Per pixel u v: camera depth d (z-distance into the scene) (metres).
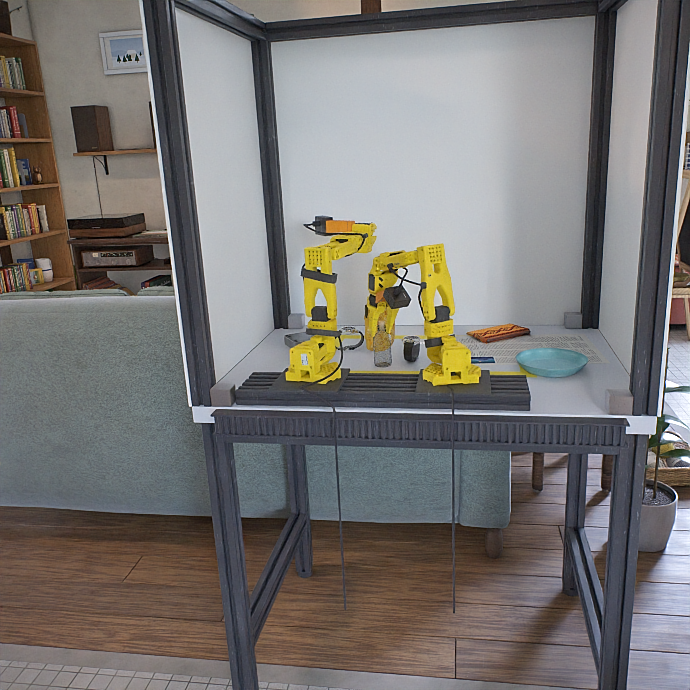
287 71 1.695
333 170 1.745
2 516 2.509
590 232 1.638
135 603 1.979
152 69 1.140
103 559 2.205
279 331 1.832
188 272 1.235
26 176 4.679
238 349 1.575
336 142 1.723
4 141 4.170
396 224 1.756
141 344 2.024
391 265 1.361
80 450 2.165
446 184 1.705
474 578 2.013
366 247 1.524
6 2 4.207
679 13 0.990
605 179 1.598
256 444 2.051
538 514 2.339
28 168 4.663
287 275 1.841
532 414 1.196
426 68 1.635
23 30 4.845
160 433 2.094
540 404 1.237
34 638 1.854
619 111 1.467
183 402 2.050
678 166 1.041
